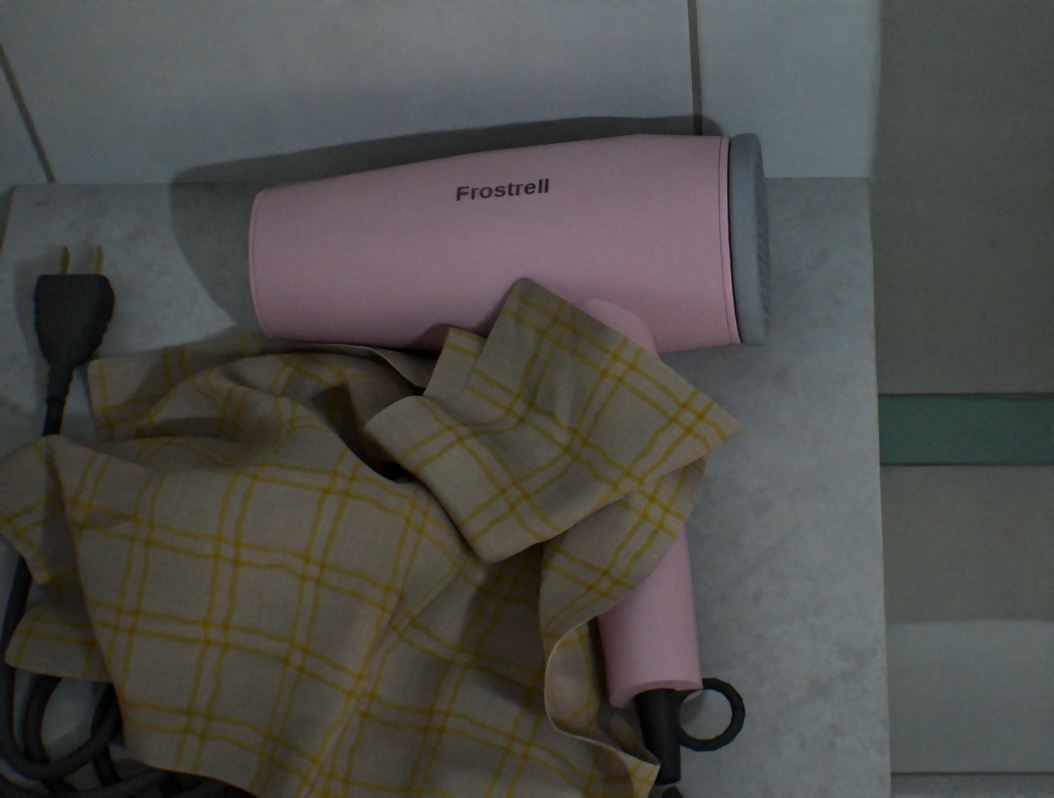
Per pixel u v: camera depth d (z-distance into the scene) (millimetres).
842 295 942
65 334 920
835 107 938
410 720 842
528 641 863
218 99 936
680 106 938
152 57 916
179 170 972
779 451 905
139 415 918
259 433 867
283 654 828
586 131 951
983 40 906
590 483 837
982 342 1068
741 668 857
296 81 927
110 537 832
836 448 905
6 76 927
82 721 851
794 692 852
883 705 849
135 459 870
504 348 874
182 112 942
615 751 802
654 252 870
